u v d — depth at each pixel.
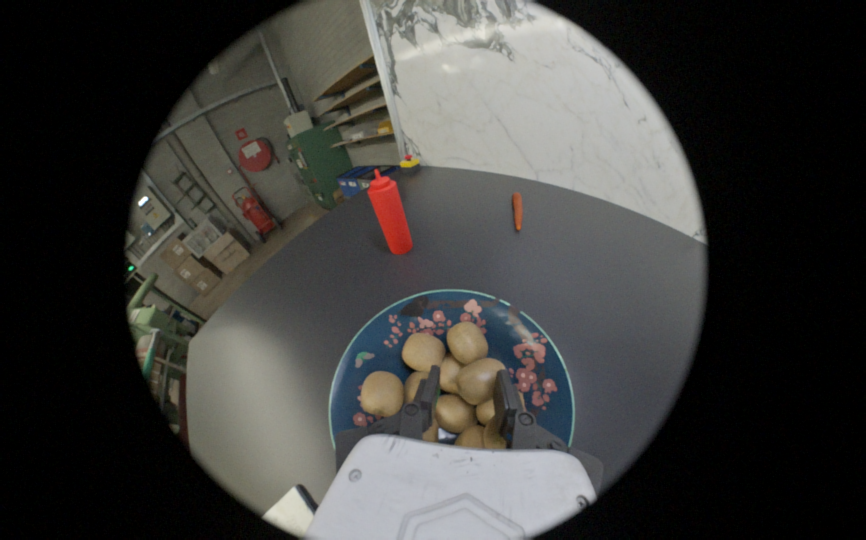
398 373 0.207
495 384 0.114
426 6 0.258
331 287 0.376
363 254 0.430
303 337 0.300
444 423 0.142
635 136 0.229
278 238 2.655
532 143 0.460
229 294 1.917
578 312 0.227
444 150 0.697
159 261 1.469
